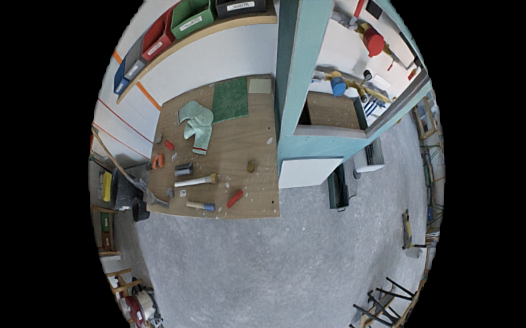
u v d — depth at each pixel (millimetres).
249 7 175
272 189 450
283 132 516
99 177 664
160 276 1024
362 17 206
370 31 166
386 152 1334
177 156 477
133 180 911
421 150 1384
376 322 798
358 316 888
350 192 1235
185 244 1136
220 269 1100
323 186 1252
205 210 436
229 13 181
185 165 433
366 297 956
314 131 546
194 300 1004
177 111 509
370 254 1080
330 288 1040
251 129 493
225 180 456
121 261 941
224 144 482
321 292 1037
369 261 1063
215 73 507
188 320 926
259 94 526
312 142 606
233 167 465
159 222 1169
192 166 460
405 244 972
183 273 1066
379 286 960
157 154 452
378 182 1250
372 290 942
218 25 188
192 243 1142
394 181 1247
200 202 441
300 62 232
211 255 1126
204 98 531
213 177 429
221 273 1092
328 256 1115
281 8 247
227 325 958
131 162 1136
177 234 1153
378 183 1248
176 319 902
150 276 1000
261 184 453
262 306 1024
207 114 495
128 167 1269
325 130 548
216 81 553
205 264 1104
